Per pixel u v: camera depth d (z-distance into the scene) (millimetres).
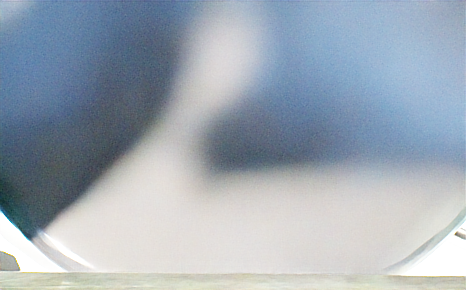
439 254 209
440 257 209
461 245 197
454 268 207
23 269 238
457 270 207
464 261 207
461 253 207
